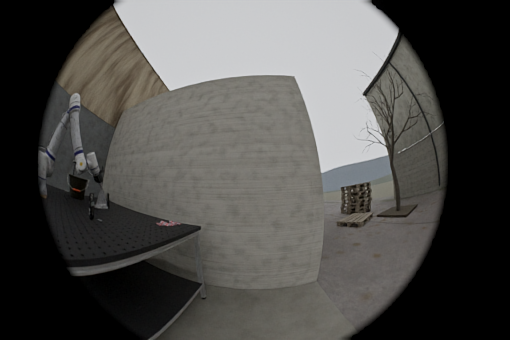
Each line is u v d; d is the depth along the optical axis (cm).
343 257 104.6
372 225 164.1
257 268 92.2
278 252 95.1
